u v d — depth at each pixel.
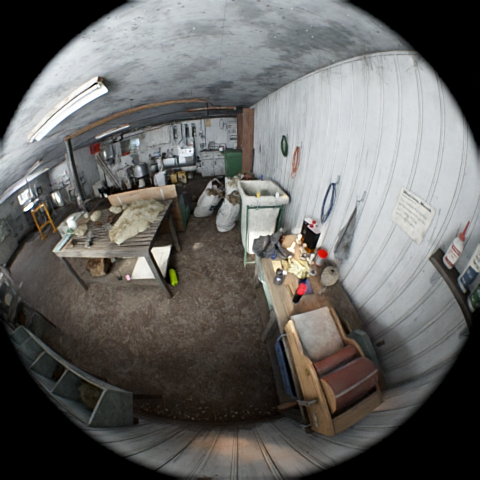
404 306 0.384
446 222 0.198
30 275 1.183
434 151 0.192
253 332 1.355
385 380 0.295
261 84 1.321
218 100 2.264
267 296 1.001
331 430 0.133
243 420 0.614
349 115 0.623
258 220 1.697
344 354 0.408
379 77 0.274
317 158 1.092
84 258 1.992
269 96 1.787
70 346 0.736
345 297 0.795
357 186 0.729
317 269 1.006
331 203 1.010
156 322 1.367
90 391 0.222
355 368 0.311
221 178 4.824
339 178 0.881
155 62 0.550
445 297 0.163
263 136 2.414
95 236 1.245
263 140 2.447
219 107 2.985
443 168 0.172
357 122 0.584
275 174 2.112
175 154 5.074
